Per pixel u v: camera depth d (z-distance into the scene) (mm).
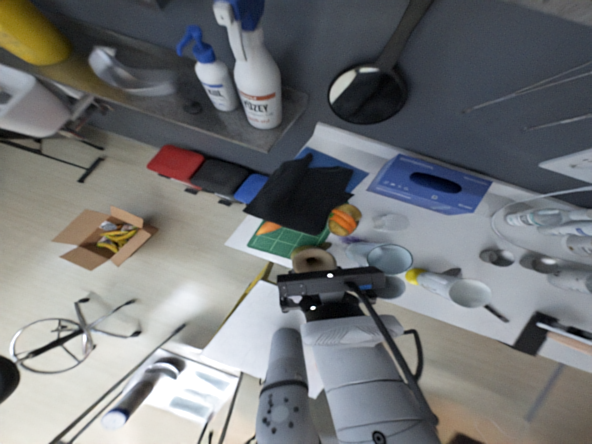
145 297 1354
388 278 458
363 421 132
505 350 1323
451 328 1336
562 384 1304
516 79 251
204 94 427
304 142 604
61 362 1314
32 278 1365
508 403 1292
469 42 231
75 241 1198
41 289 1358
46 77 430
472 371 1311
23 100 595
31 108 624
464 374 1309
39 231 1396
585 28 190
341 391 153
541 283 487
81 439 1270
